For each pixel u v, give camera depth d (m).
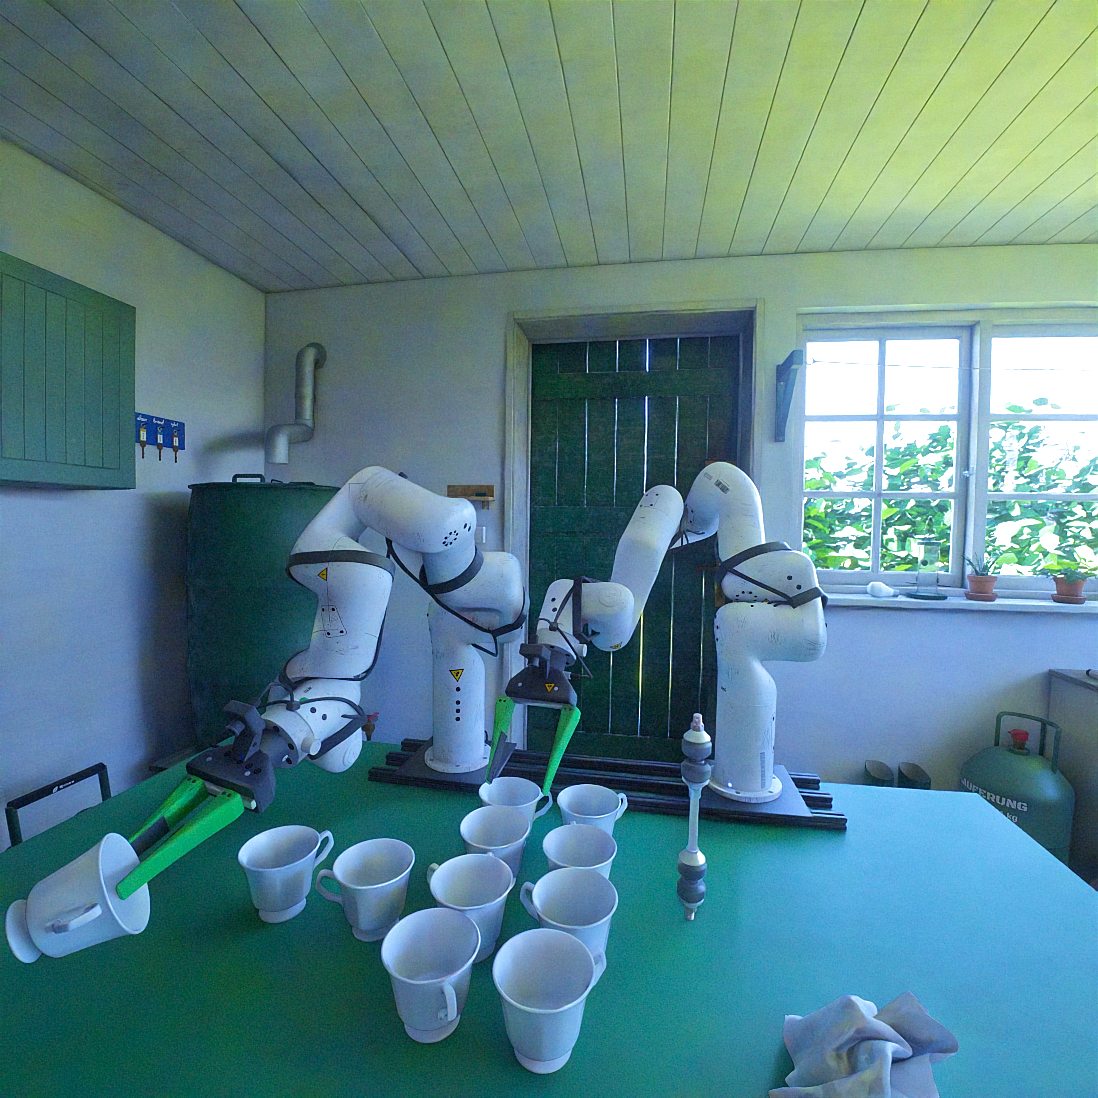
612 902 0.536
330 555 0.649
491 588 0.842
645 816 0.832
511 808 0.702
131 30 0.993
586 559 2.303
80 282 1.497
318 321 2.226
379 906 0.555
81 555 1.534
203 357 1.958
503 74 1.128
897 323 1.889
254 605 1.594
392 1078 0.417
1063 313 1.773
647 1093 0.409
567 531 2.295
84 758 1.545
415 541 0.680
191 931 0.567
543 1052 0.414
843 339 1.963
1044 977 0.509
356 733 0.748
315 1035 0.453
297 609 1.650
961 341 1.888
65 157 1.361
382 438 2.195
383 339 2.176
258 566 1.593
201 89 1.157
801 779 0.922
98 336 1.335
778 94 1.162
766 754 0.841
